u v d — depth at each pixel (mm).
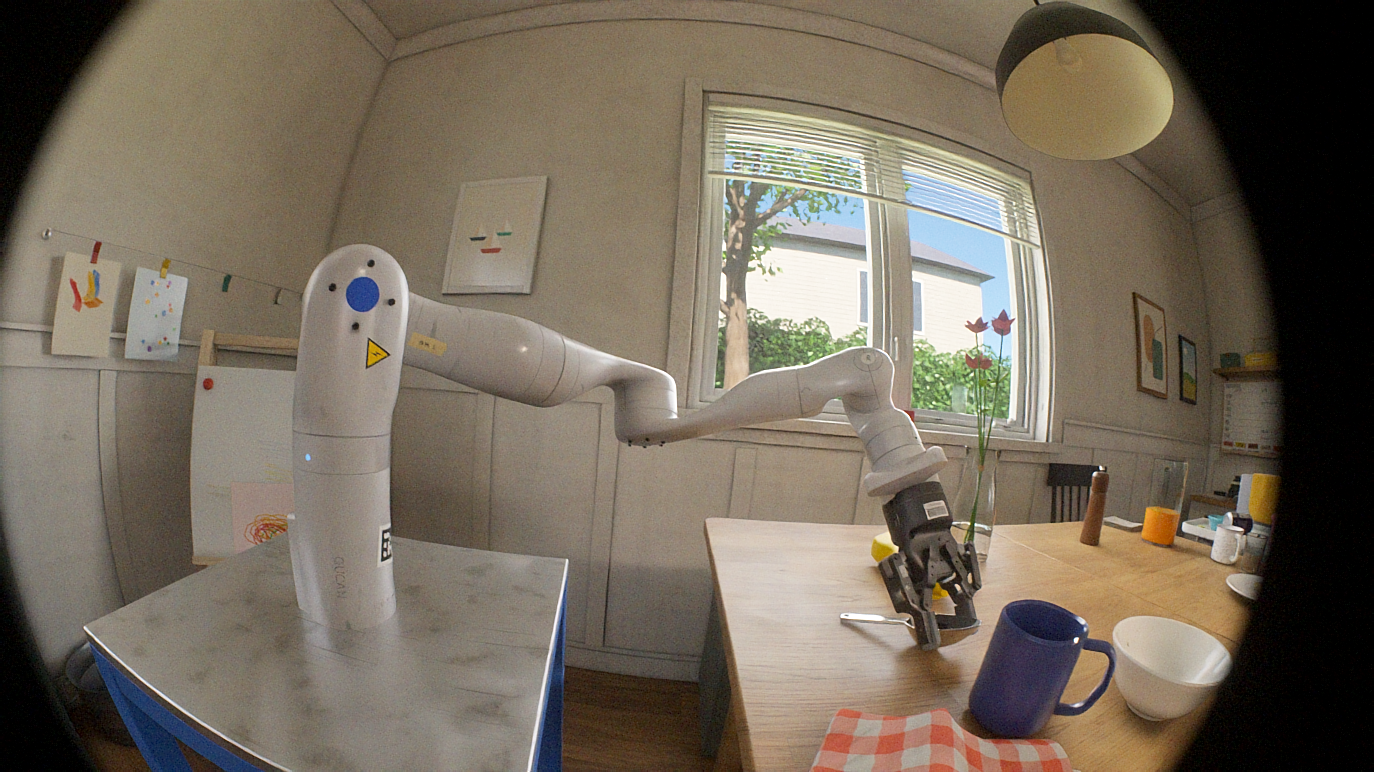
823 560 611
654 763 901
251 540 761
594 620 1350
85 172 311
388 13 1150
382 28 1228
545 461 1364
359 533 297
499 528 1389
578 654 1357
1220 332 776
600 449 1334
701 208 1291
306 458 275
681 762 906
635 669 1335
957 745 157
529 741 210
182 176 670
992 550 605
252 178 964
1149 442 1031
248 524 764
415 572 430
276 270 1203
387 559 328
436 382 1393
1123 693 129
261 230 1081
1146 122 252
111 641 119
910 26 1027
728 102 1249
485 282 1357
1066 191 1082
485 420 1375
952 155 1183
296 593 291
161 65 392
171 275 712
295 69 937
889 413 438
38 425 310
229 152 821
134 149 451
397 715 205
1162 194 911
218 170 805
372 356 298
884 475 373
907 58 1161
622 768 875
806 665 325
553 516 1366
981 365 586
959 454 1191
